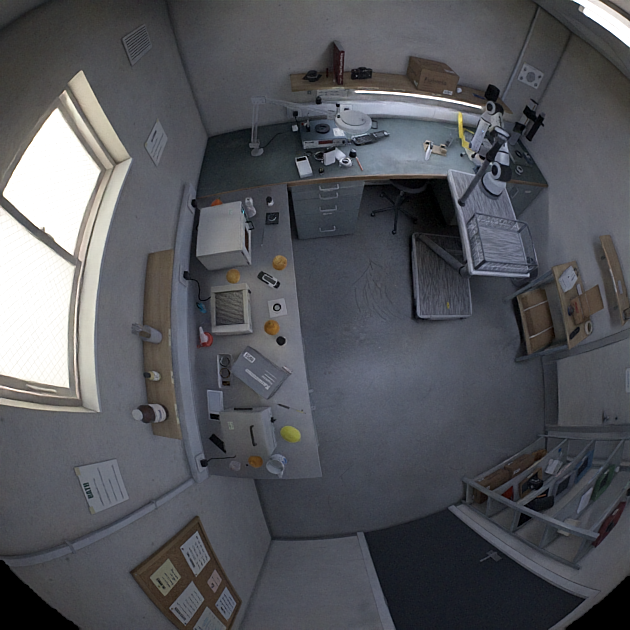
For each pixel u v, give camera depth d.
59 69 0.222
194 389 1.121
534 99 1.383
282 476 0.967
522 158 1.738
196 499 0.725
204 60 1.121
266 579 0.676
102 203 0.691
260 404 1.112
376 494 1.549
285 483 1.600
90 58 0.333
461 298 2.040
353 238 2.393
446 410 1.825
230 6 0.794
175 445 0.793
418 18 0.949
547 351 1.484
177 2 0.634
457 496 1.455
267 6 0.855
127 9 0.360
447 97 1.363
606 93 0.549
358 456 1.706
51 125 0.352
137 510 0.355
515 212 2.177
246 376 1.049
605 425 0.751
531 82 1.212
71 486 0.184
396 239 2.394
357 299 2.191
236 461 0.988
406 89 1.332
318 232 2.195
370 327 2.107
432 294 2.056
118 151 0.714
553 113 1.275
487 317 2.116
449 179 1.502
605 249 0.947
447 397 1.869
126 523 0.264
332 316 2.140
